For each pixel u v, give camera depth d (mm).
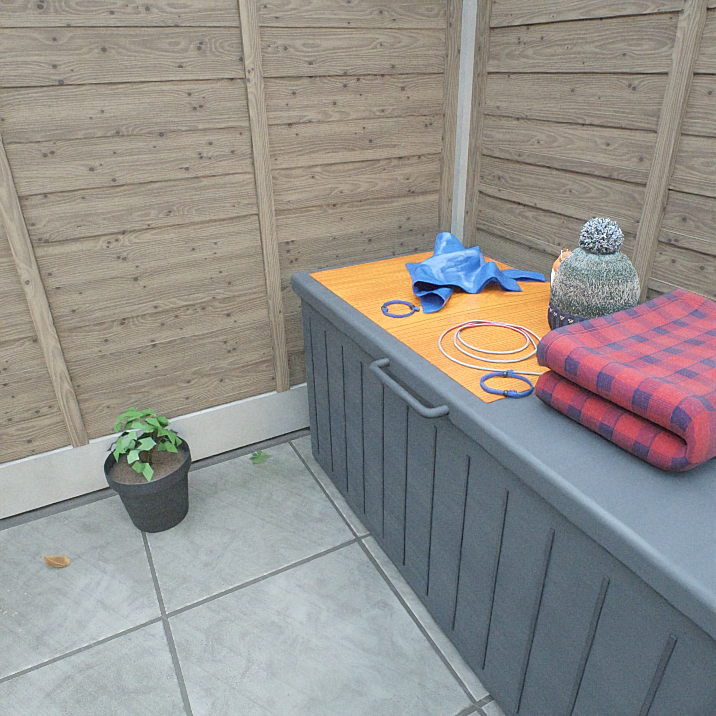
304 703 990
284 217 1468
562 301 985
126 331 1393
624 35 1116
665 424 649
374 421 1154
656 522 605
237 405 1613
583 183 1293
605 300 938
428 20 1431
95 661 1066
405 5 1391
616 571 637
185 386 1528
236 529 1375
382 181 1559
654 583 571
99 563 1284
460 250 1253
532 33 1321
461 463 886
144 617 1153
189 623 1141
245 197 1398
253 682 1026
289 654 1076
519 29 1352
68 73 1122
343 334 1194
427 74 1493
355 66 1391
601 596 664
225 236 1414
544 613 779
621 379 684
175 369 1493
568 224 1362
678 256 1126
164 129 1247
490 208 1601
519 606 832
